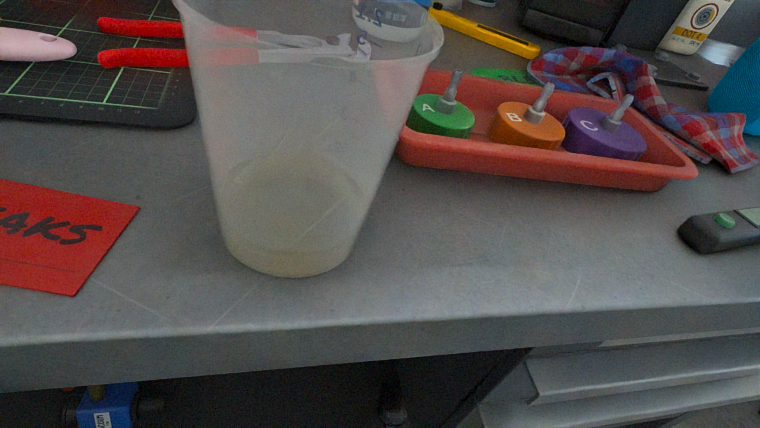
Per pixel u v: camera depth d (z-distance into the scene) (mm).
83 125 240
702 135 406
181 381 837
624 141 339
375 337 200
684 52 739
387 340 205
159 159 234
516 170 299
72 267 173
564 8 571
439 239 240
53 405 757
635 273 259
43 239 180
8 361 156
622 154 328
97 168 219
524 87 364
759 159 440
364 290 201
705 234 283
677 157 333
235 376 868
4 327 151
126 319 164
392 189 264
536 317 220
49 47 258
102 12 339
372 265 214
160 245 193
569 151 349
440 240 239
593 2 568
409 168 285
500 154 272
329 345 197
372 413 878
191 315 171
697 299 254
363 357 213
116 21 309
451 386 511
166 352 173
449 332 212
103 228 191
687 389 540
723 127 421
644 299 243
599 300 234
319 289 195
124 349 165
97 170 218
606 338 263
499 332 224
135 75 283
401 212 249
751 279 283
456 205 267
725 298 261
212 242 201
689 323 273
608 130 346
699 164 405
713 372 427
